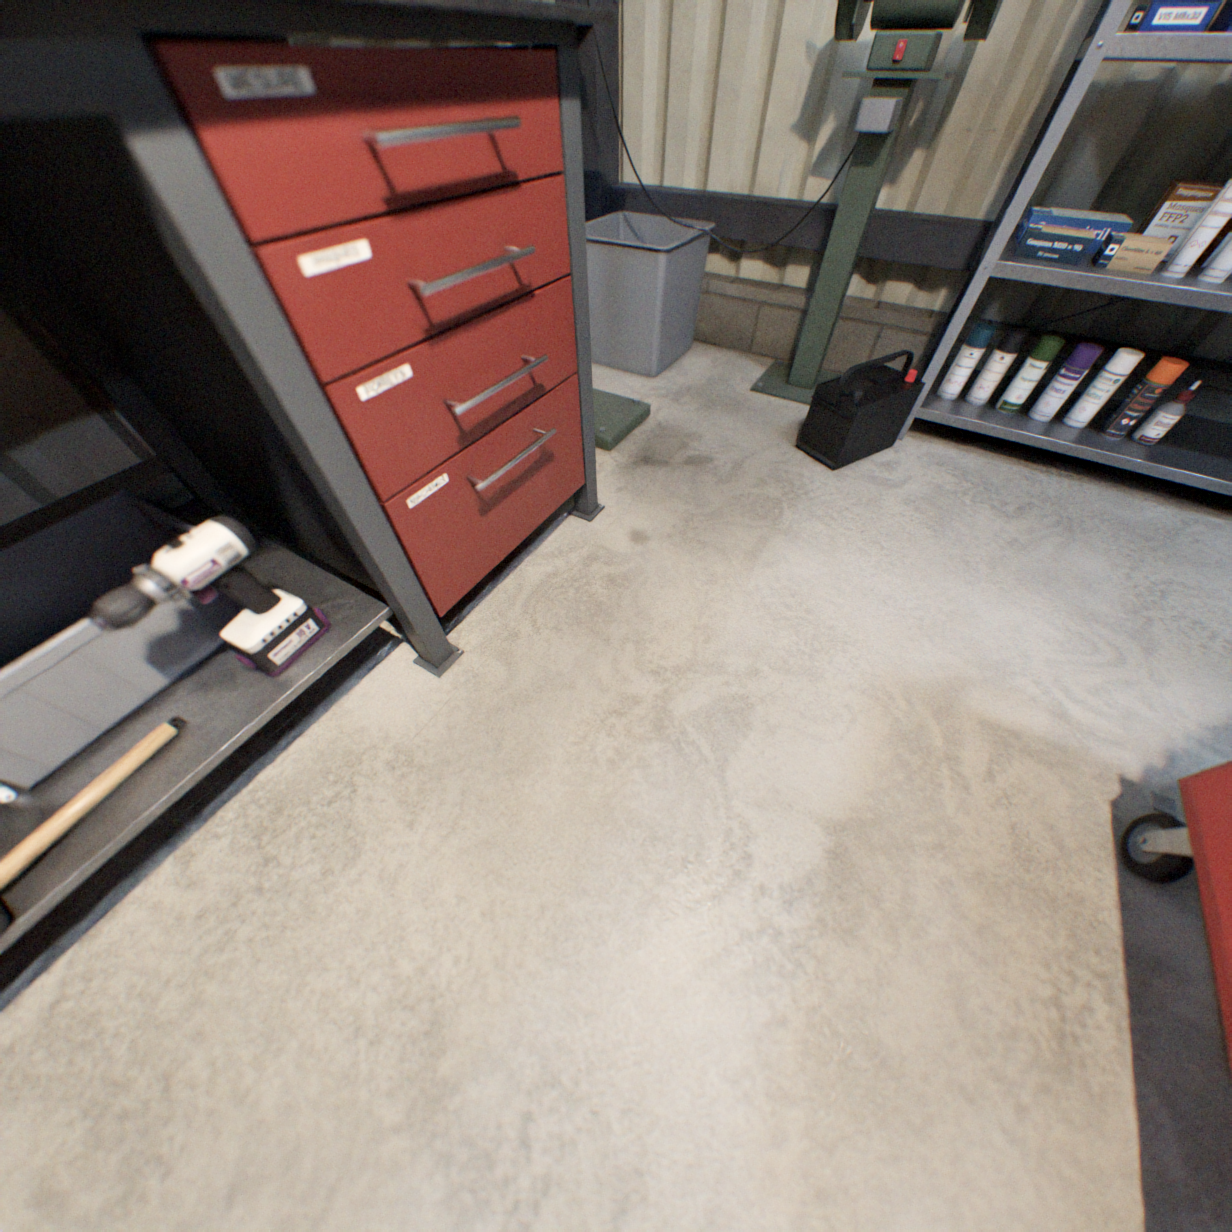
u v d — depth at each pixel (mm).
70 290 743
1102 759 858
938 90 1386
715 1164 545
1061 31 1194
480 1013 633
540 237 750
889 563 1195
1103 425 1375
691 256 1705
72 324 784
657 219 1834
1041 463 1494
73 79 323
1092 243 1222
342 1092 585
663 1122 567
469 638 1044
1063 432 1391
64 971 663
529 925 698
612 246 1602
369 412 619
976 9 1034
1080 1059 599
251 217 436
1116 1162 541
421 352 649
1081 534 1268
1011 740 884
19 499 932
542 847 767
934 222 1482
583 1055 606
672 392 1812
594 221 1774
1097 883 728
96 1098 581
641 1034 619
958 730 897
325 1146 555
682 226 1805
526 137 654
